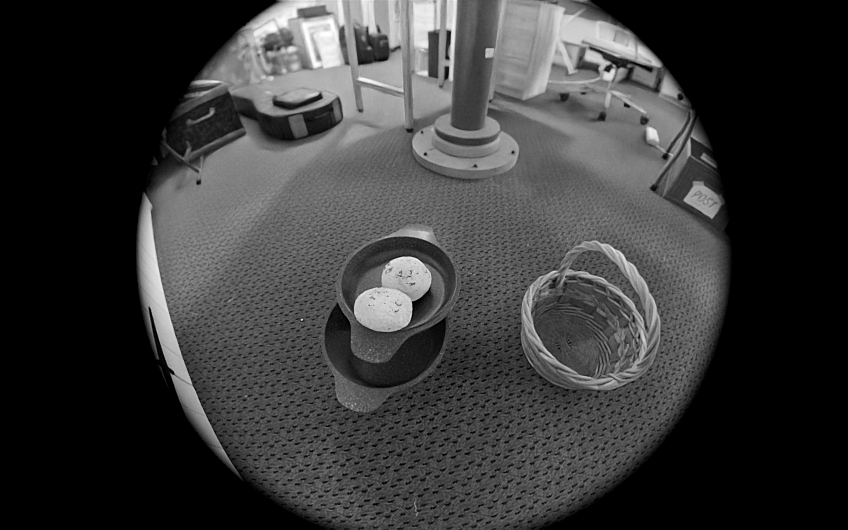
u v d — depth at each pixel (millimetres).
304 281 765
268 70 2619
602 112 1696
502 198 1057
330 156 1270
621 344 573
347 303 550
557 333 660
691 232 957
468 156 1174
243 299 715
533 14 1495
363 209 994
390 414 538
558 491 435
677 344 636
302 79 2356
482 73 984
